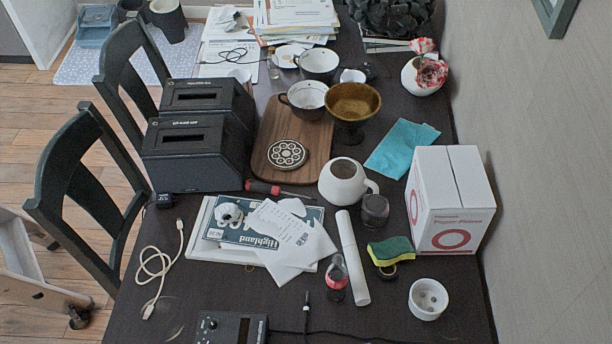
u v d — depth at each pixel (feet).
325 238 4.221
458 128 5.126
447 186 3.776
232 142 4.511
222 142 4.373
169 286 3.997
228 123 4.569
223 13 6.325
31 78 9.782
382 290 3.945
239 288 3.976
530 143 3.259
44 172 3.955
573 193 2.662
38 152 8.450
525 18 3.424
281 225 4.289
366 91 4.896
